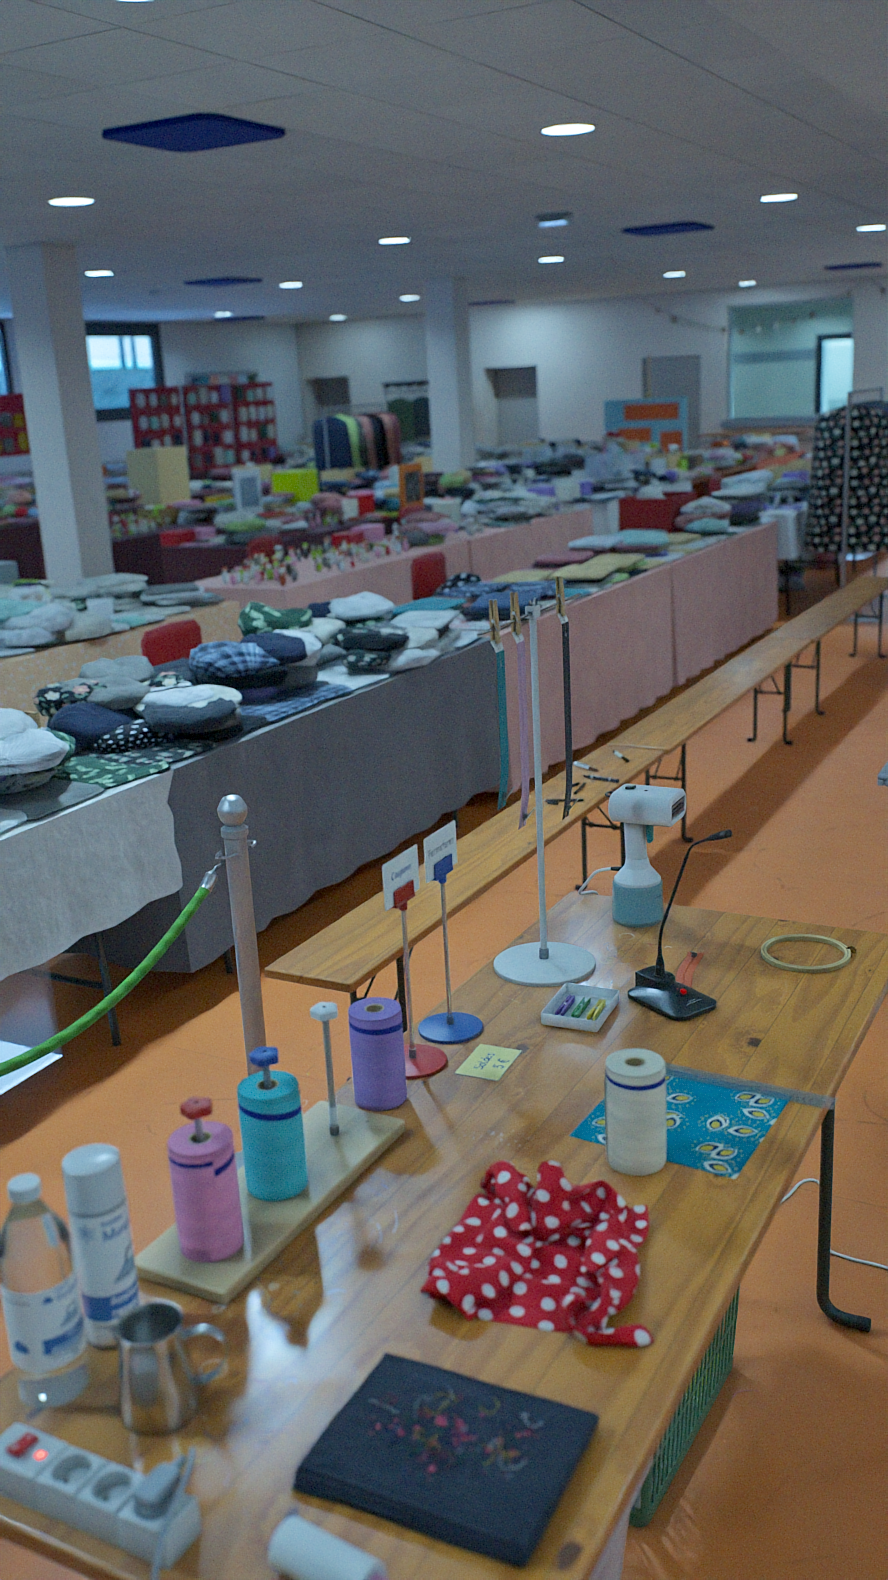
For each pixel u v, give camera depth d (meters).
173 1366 1.451
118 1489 1.353
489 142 6.529
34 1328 1.474
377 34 4.413
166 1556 1.286
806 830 5.568
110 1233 1.557
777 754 6.674
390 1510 1.331
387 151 6.631
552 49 4.740
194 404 18.098
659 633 7.646
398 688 5.173
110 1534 1.318
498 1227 1.725
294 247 10.836
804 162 7.743
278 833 4.533
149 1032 4.109
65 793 3.797
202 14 4.067
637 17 4.374
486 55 4.775
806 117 6.324
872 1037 3.840
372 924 3.585
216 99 5.248
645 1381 1.498
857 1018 2.296
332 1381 1.523
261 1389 1.517
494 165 7.238
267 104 5.390
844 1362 2.600
